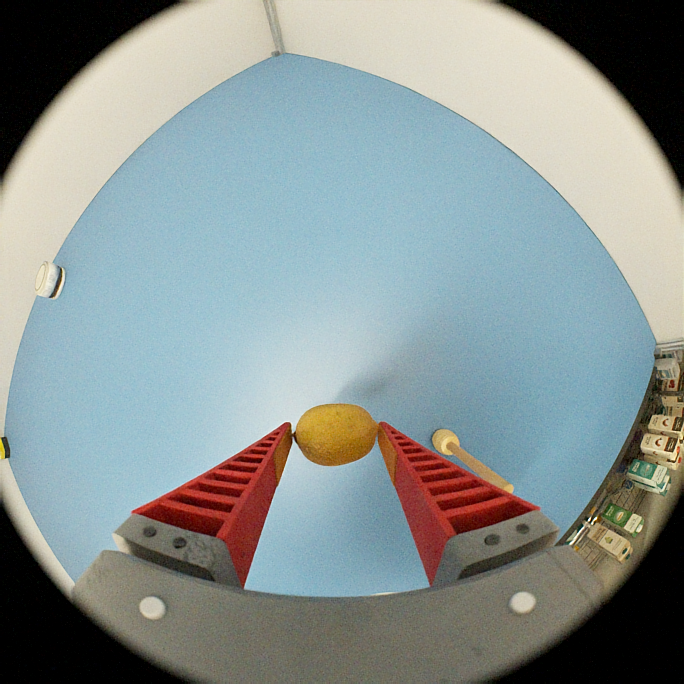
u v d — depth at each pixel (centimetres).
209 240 34.0
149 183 37.3
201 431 30.8
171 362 32.2
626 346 27.8
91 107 20.5
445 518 6.2
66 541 29.1
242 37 30.7
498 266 31.0
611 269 29.5
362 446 14.8
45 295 32.4
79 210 37.8
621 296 28.8
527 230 31.3
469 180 32.8
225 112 38.5
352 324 31.3
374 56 32.3
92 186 36.7
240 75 41.0
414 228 32.3
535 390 28.7
